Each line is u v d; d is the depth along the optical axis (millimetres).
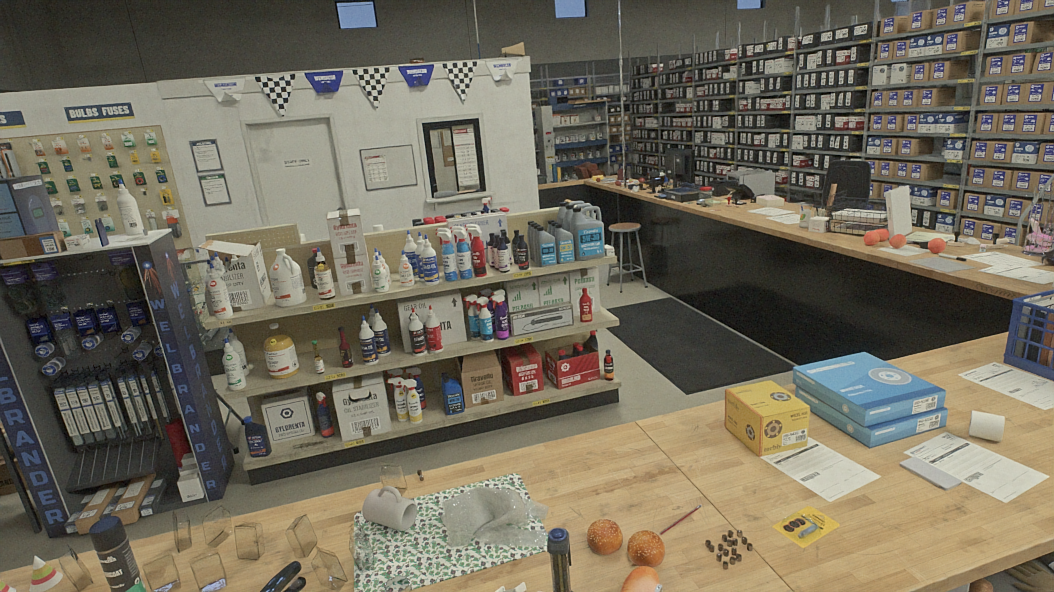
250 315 2969
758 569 1399
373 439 3350
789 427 1816
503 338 3424
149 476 3222
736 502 1632
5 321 2732
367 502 1640
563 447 1966
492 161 6626
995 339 2466
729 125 8451
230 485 3286
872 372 2014
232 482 3313
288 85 5813
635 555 1432
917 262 3049
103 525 1396
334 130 6058
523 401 3589
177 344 2893
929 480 1642
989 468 1677
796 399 1860
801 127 7101
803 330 3984
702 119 9055
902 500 1583
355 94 6033
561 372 3669
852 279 3496
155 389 3085
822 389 1968
